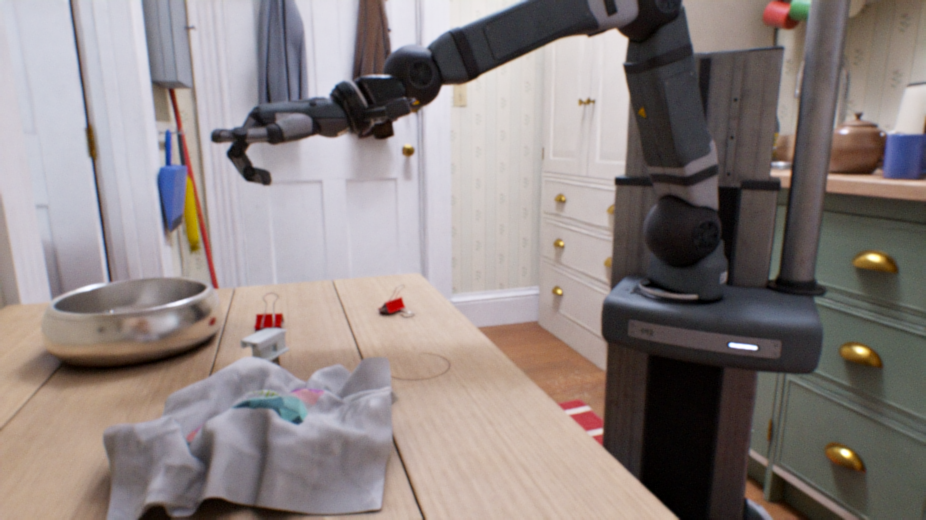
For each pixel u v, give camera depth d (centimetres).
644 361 106.6
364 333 67.7
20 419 47.1
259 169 63.5
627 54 82.9
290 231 270.6
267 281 270.8
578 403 212.9
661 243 86.3
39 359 60.0
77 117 165.5
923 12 162.0
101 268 175.3
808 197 88.6
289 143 261.5
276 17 238.4
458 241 288.6
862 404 127.6
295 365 58.2
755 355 79.0
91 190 170.3
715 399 101.9
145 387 53.2
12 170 86.0
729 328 79.7
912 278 115.5
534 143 291.1
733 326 79.5
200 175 244.5
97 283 175.8
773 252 149.0
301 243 273.3
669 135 80.9
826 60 84.2
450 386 53.2
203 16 231.7
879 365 123.0
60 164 166.7
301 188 268.2
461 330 68.7
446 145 274.6
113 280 181.9
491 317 301.3
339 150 269.2
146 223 181.1
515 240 298.8
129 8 168.7
